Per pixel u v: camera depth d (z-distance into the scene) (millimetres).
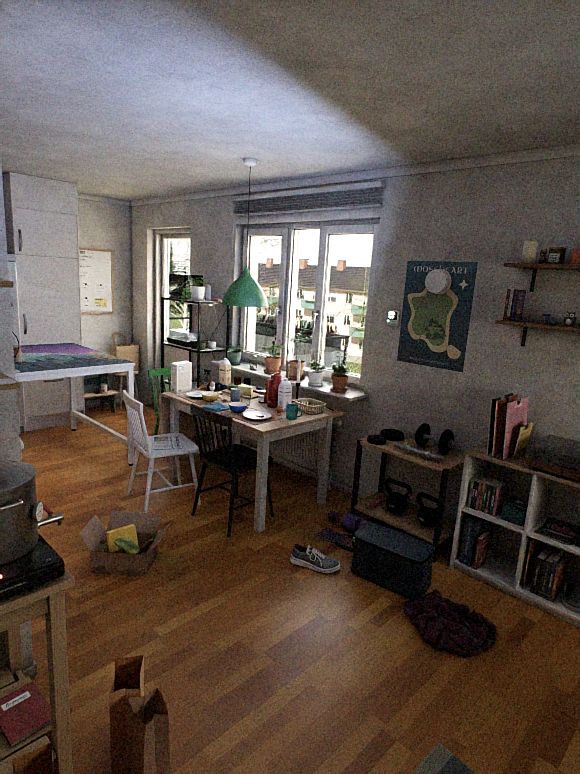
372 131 2594
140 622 2397
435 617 2443
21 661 1908
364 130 2585
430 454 3060
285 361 4487
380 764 1761
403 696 2058
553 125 2334
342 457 4002
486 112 2215
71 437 4900
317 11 1462
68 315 5010
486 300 3038
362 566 2847
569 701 2083
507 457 2769
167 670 2119
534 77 1824
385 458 3648
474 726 1937
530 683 2166
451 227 3141
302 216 4008
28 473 1460
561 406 2808
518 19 1440
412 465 3546
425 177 3226
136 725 1571
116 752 1676
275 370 4284
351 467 3948
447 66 1775
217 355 5021
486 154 2906
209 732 1845
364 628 2447
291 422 3289
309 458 4128
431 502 3472
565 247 2702
